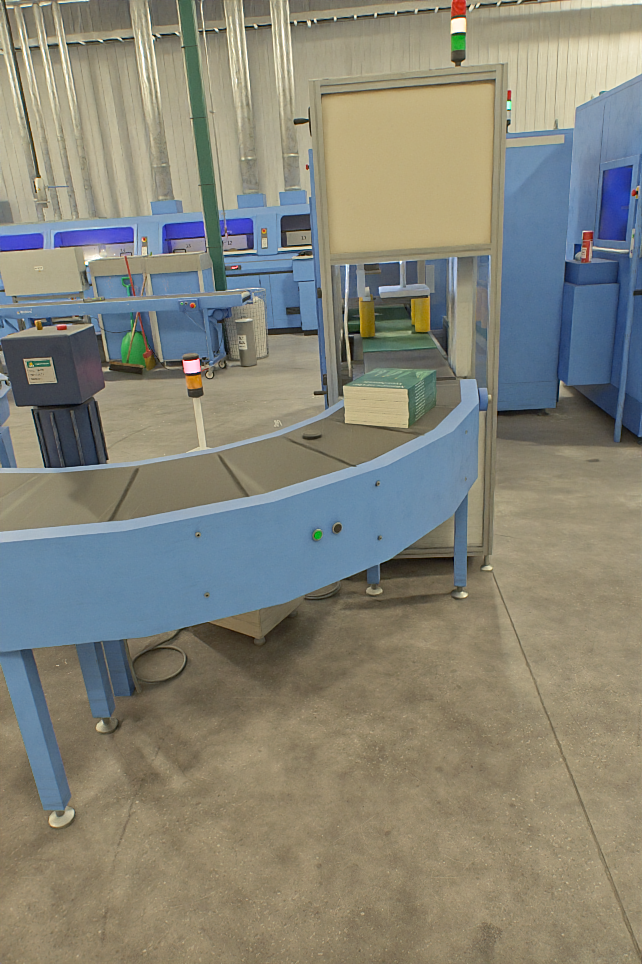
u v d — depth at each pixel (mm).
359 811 1794
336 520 1696
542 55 10255
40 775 1745
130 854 1716
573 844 1658
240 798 1861
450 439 1981
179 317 7722
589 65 10263
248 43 10400
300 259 9049
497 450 4416
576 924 1473
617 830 1687
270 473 1748
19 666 1616
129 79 10670
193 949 1478
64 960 1475
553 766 1893
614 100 4393
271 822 1779
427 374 2169
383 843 1697
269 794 1868
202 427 2515
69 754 2065
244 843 1724
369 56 10380
